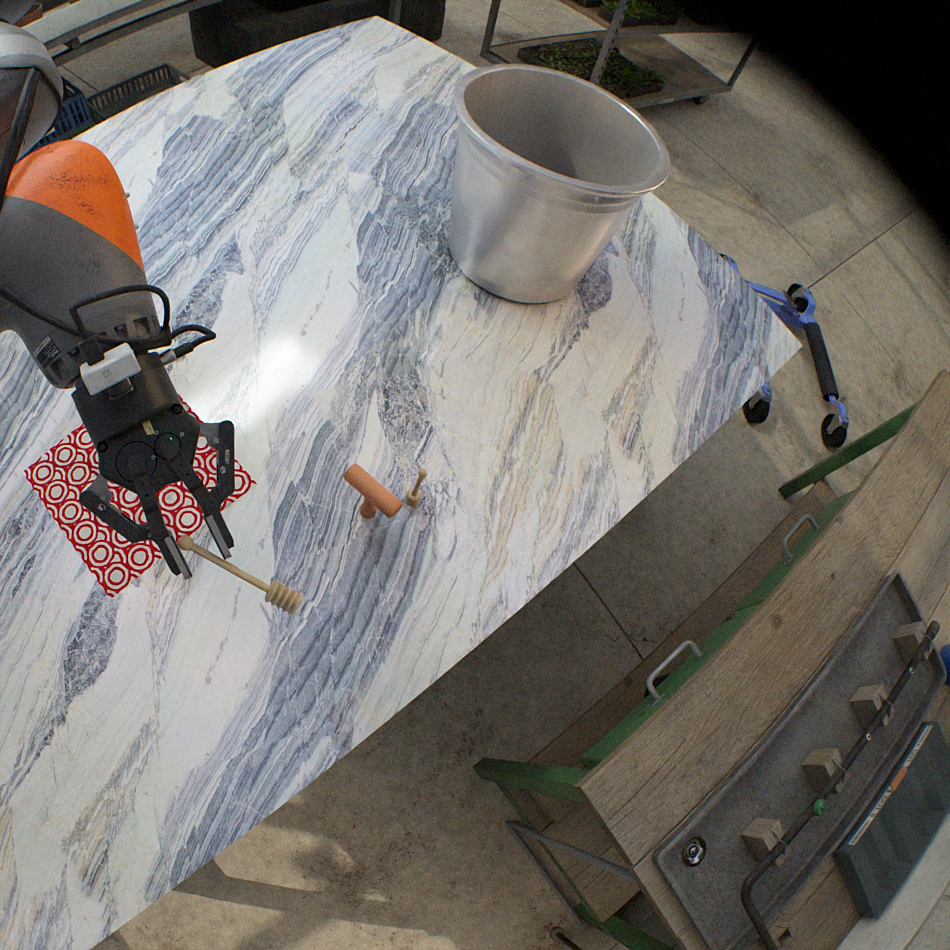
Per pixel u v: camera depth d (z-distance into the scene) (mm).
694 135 2041
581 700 1714
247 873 1658
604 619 1742
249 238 982
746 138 2063
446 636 896
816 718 857
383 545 911
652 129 652
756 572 1556
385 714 883
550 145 814
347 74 1054
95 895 850
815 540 924
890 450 926
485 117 760
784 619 880
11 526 917
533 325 960
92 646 894
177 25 2127
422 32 1975
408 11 1813
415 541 912
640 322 965
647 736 859
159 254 979
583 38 1894
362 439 932
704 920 819
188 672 890
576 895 1646
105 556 909
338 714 883
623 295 973
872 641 872
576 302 968
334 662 891
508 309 964
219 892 1652
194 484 497
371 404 939
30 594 904
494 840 1668
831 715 857
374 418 936
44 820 863
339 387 943
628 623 1740
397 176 1005
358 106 1036
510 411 939
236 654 893
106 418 452
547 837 1320
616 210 691
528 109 750
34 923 844
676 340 962
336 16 1717
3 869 853
